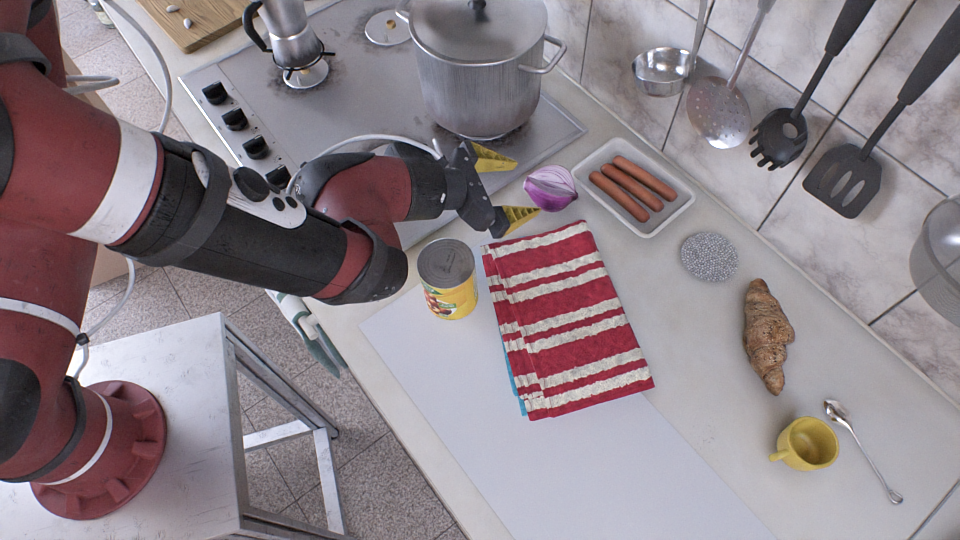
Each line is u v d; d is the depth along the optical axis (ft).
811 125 2.282
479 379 2.577
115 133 1.235
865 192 2.194
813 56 2.106
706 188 3.013
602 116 3.291
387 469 5.266
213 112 3.366
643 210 2.888
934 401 2.469
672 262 2.833
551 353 2.521
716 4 2.320
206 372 3.050
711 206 2.981
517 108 2.925
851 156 2.158
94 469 2.597
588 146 3.191
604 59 3.088
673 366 2.584
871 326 2.614
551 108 3.313
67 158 1.139
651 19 2.653
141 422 2.890
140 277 6.299
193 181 1.361
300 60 3.279
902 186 2.106
